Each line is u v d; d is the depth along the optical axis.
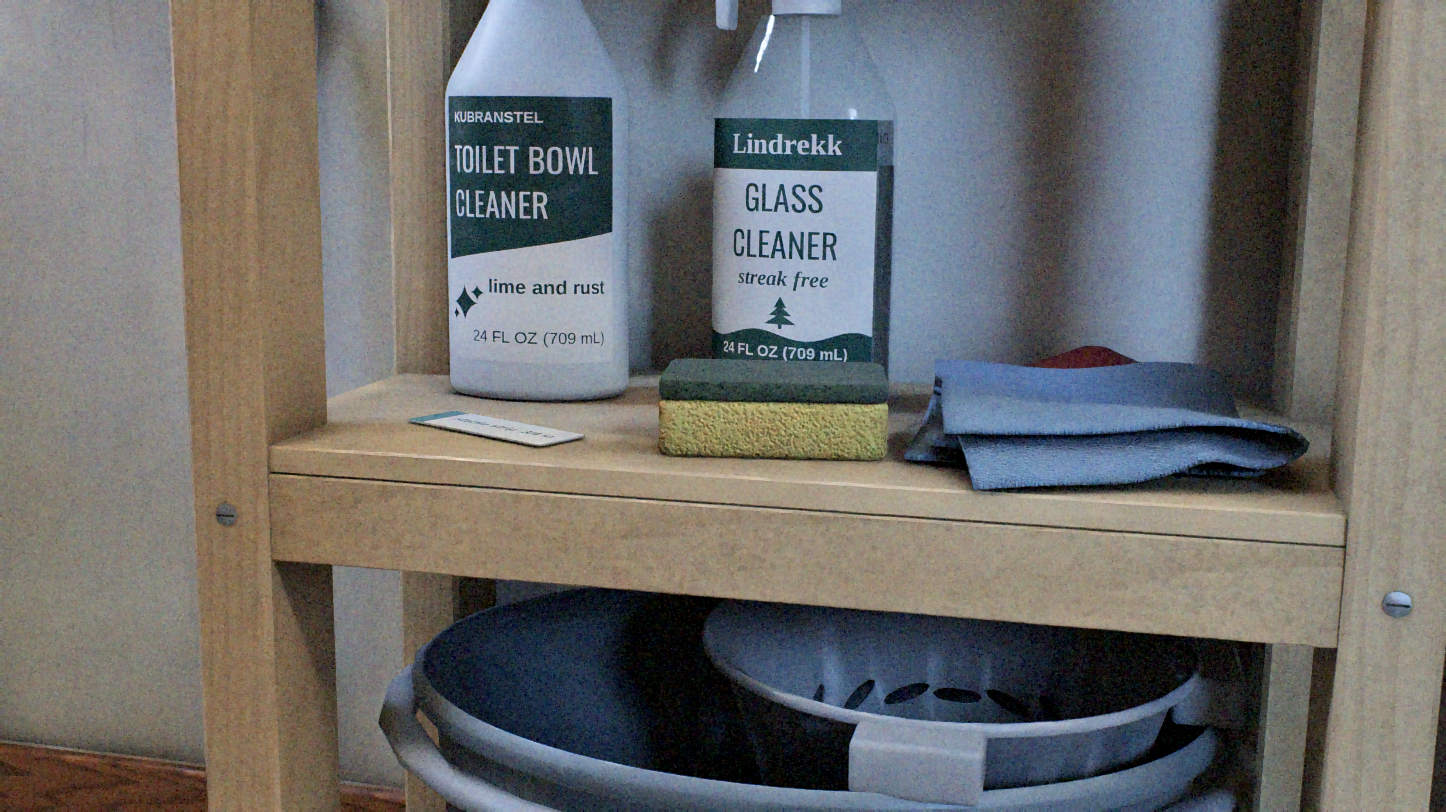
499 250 0.743
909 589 0.591
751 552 0.604
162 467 0.977
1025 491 0.581
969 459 0.587
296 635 0.678
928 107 0.829
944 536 0.585
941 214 0.837
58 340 0.979
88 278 0.967
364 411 0.726
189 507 0.978
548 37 0.730
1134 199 0.813
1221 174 0.800
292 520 0.649
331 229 0.923
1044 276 0.830
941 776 0.570
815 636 0.774
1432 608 0.544
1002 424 0.596
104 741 1.023
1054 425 0.594
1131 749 0.630
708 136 0.860
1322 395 0.731
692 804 0.587
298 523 0.648
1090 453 0.590
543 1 0.733
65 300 0.973
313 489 0.644
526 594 0.933
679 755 0.851
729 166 0.743
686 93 0.859
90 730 1.024
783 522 0.598
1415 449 0.536
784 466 0.619
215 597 0.659
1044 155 0.820
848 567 0.595
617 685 0.836
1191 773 0.621
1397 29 0.516
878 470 0.614
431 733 0.873
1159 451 0.587
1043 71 0.812
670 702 0.847
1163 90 0.800
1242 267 0.806
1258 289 0.806
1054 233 0.825
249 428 0.641
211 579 0.658
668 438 0.632
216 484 0.650
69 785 1.016
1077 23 0.804
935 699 0.787
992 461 0.586
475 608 0.882
